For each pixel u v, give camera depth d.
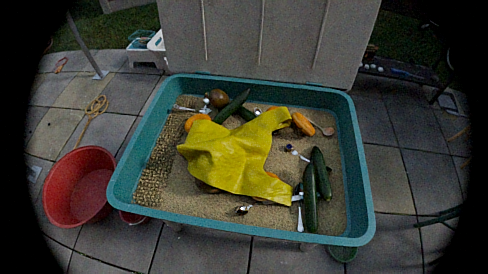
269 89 0.756
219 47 0.697
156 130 0.703
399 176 1.119
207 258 0.887
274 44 0.666
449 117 1.404
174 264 0.868
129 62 1.642
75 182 1.054
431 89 1.587
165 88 0.736
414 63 1.409
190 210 0.569
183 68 0.771
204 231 0.954
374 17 0.557
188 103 0.792
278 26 0.625
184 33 0.677
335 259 0.885
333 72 0.701
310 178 0.560
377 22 2.285
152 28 2.049
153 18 2.233
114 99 1.456
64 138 1.250
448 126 1.349
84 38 2.049
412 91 1.554
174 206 0.575
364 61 1.429
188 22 0.649
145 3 2.496
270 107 0.733
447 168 1.146
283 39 0.650
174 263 0.870
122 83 1.560
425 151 1.223
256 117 0.718
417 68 1.423
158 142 0.690
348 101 0.698
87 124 1.304
